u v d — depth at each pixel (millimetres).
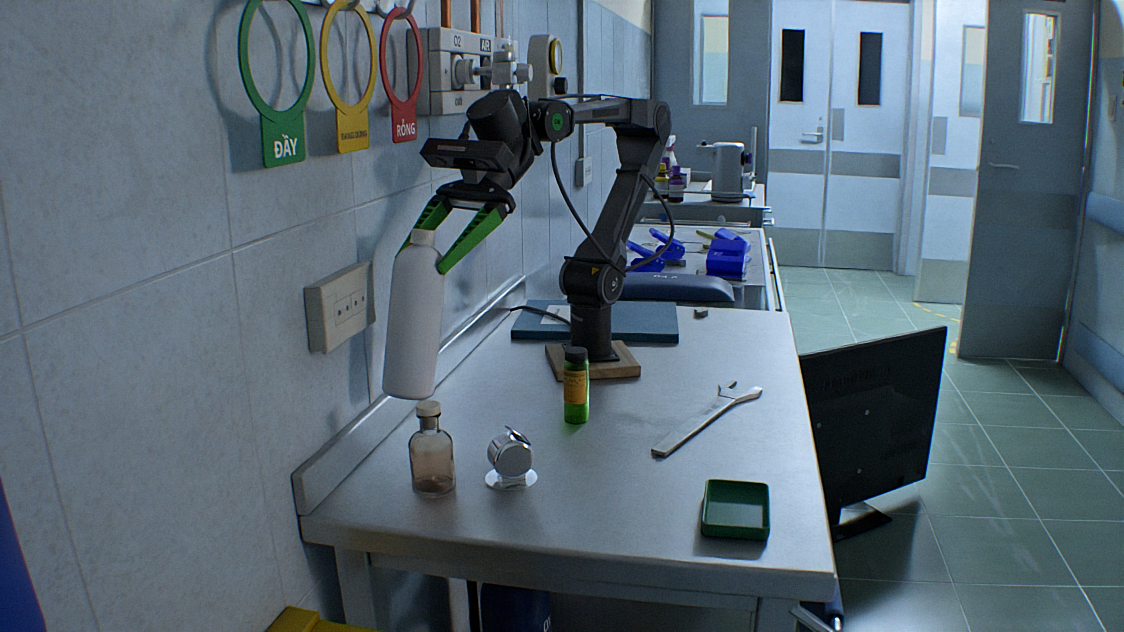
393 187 1029
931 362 2467
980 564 2189
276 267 766
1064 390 3494
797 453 963
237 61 671
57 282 485
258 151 719
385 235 1015
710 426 1046
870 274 5797
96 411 528
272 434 772
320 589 877
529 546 774
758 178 3941
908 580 2141
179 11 583
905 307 4917
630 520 819
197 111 623
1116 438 2958
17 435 453
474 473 922
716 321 1509
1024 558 2197
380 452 974
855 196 5801
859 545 2333
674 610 1340
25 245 454
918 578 2146
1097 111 3411
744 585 735
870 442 2394
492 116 961
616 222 1243
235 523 710
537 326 1430
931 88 4647
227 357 692
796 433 1019
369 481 900
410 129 975
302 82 785
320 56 746
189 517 640
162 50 569
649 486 890
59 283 487
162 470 605
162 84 575
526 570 779
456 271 1290
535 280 1811
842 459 2354
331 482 871
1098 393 3363
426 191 1143
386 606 907
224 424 691
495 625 1177
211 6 623
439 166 988
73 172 492
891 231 5816
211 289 663
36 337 469
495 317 1470
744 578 733
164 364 605
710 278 1852
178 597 622
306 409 838
